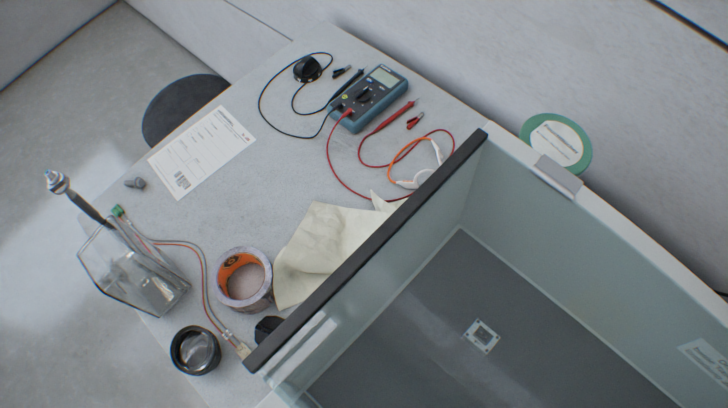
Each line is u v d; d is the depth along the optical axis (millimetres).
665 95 569
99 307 1636
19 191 1943
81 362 1523
